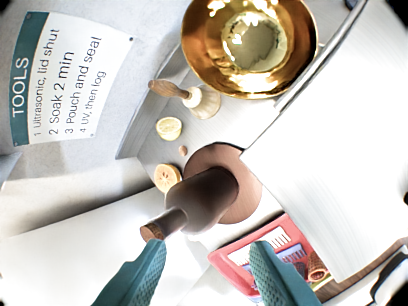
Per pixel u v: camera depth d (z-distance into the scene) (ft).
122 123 1.101
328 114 0.221
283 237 0.848
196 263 1.368
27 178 0.625
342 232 0.213
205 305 2.100
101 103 0.802
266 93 0.647
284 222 0.851
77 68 0.509
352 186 0.203
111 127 1.044
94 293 0.544
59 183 0.970
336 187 0.226
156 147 1.373
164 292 0.925
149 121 1.266
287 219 0.839
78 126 0.782
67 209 1.306
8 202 0.487
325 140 0.232
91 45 0.470
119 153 1.305
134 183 2.160
